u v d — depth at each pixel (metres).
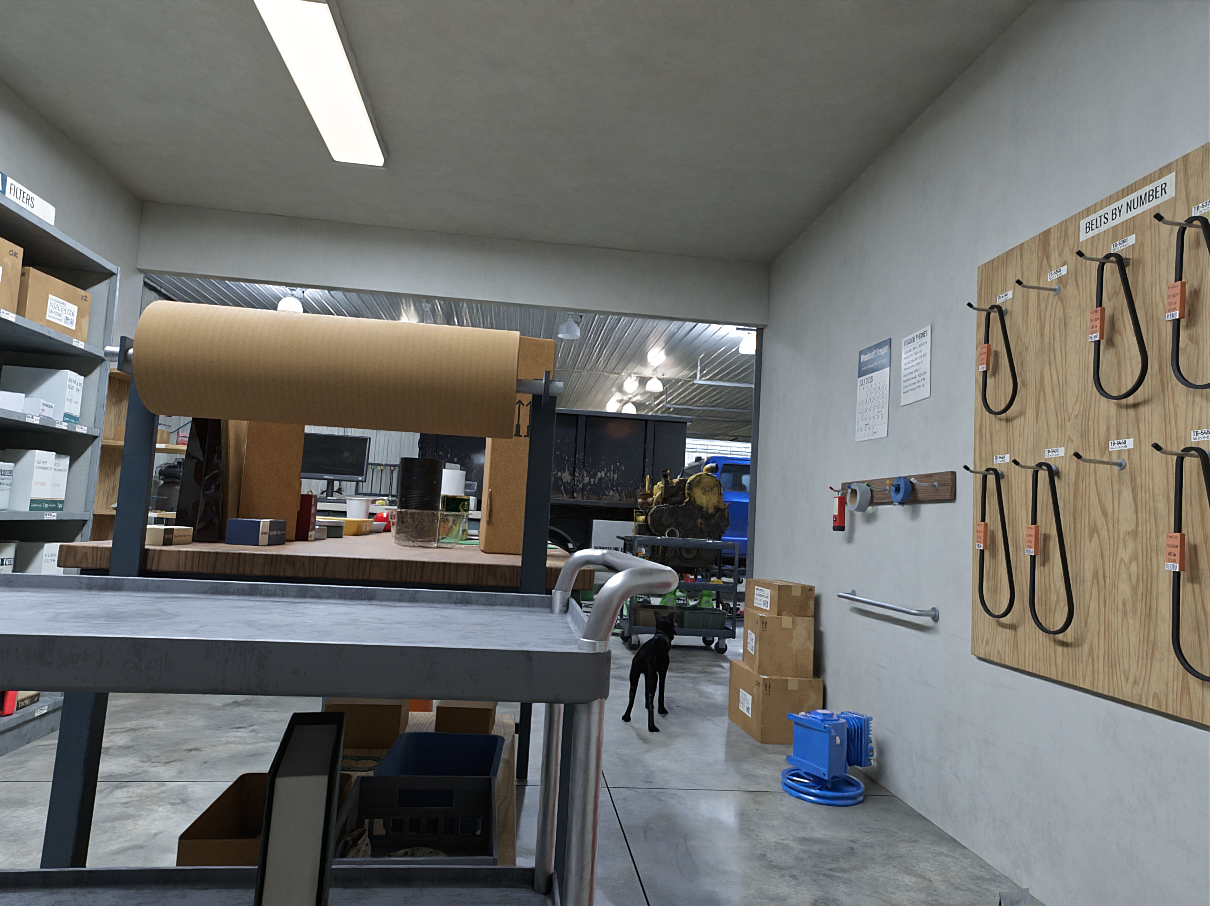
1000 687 2.414
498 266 4.763
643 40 2.774
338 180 4.096
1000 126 2.618
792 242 4.573
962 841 2.566
